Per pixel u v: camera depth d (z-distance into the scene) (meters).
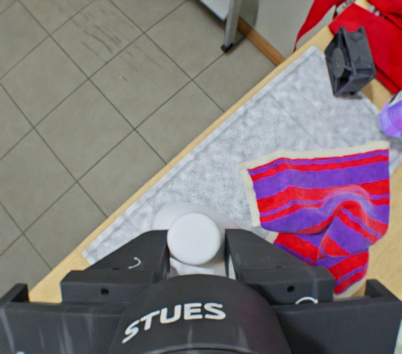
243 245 0.170
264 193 0.343
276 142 0.353
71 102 1.274
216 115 1.272
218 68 1.300
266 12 1.112
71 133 1.256
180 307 0.082
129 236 0.338
